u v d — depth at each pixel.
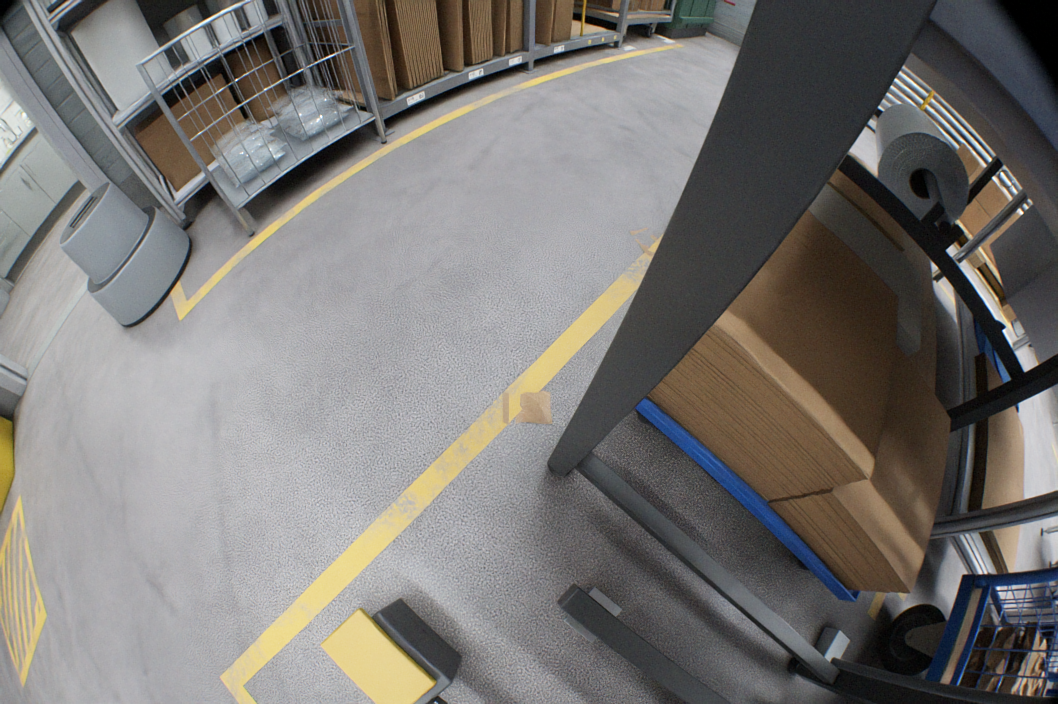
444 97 1.183
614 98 1.185
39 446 0.654
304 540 0.612
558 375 0.730
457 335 0.765
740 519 0.616
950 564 0.494
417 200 0.926
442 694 0.512
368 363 0.744
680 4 1.405
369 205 0.927
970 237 0.913
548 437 0.685
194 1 0.498
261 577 0.580
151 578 0.550
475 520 0.632
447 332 0.767
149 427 0.692
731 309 0.344
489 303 0.792
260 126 0.995
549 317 0.778
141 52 0.410
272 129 0.987
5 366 0.620
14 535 0.501
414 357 0.748
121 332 0.814
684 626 0.548
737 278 0.119
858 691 0.286
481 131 1.061
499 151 1.009
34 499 0.576
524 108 1.128
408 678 0.405
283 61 1.001
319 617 0.558
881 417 0.299
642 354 0.205
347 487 0.652
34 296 1.003
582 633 0.463
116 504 0.610
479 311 0.785
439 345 0.757
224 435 0.687
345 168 1.010
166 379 0.742
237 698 0.469
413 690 0.399
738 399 0.384
